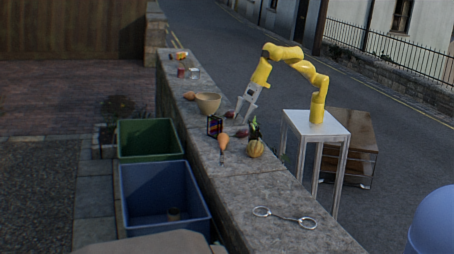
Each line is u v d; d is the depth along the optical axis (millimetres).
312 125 2397
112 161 2834
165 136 2214
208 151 1761
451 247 1574
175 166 1734
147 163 1619
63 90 3886
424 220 1677
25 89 3478
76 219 1943
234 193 1470
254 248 1176
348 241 1354
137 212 1627
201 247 1000
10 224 1528
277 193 1564
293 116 2479
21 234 1519
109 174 2629
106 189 2415
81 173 2461
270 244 1221
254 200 1464
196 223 1353
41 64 4536
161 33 5867
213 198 1571
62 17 4824
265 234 1268
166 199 1736
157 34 5819
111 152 2865
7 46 4117
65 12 4836
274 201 1497
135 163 1579
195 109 2244
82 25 5159
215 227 1602
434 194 1768
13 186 1867
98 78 4703
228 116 2222
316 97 2395
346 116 4352
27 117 2885
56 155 2530
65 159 2541
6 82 3434
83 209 2074
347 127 4006
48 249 1557
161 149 2214
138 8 5869
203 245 1020
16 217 1618
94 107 3747
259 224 1316
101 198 2285
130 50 6004
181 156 1831
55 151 2579
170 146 2229
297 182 1701
